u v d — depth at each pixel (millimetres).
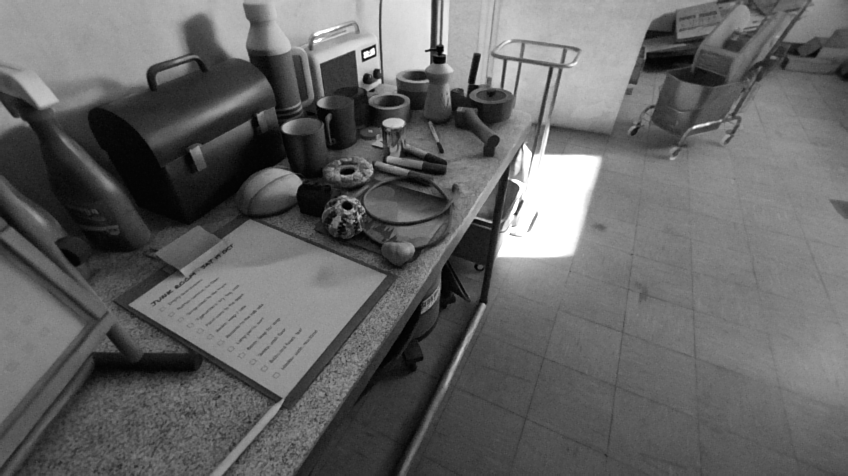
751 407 1206
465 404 1203
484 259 1545
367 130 930
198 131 638
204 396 444
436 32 1243
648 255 1714
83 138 658
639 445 1117
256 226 668
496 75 2579
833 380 1279
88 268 572
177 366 460
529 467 1071
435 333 1400
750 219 1913
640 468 1072
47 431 417
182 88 639
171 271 586
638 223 1884
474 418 1171
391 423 1158
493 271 1635
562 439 1127
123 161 635
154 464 392
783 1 3380
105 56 652
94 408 434
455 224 682
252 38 775
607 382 1261
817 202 2023
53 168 542
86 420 425
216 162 687
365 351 490
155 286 563
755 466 1082
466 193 754
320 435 416
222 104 672
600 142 2512
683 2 4051
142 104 589
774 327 1431
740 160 2347
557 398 1219
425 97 1030
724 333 1408
